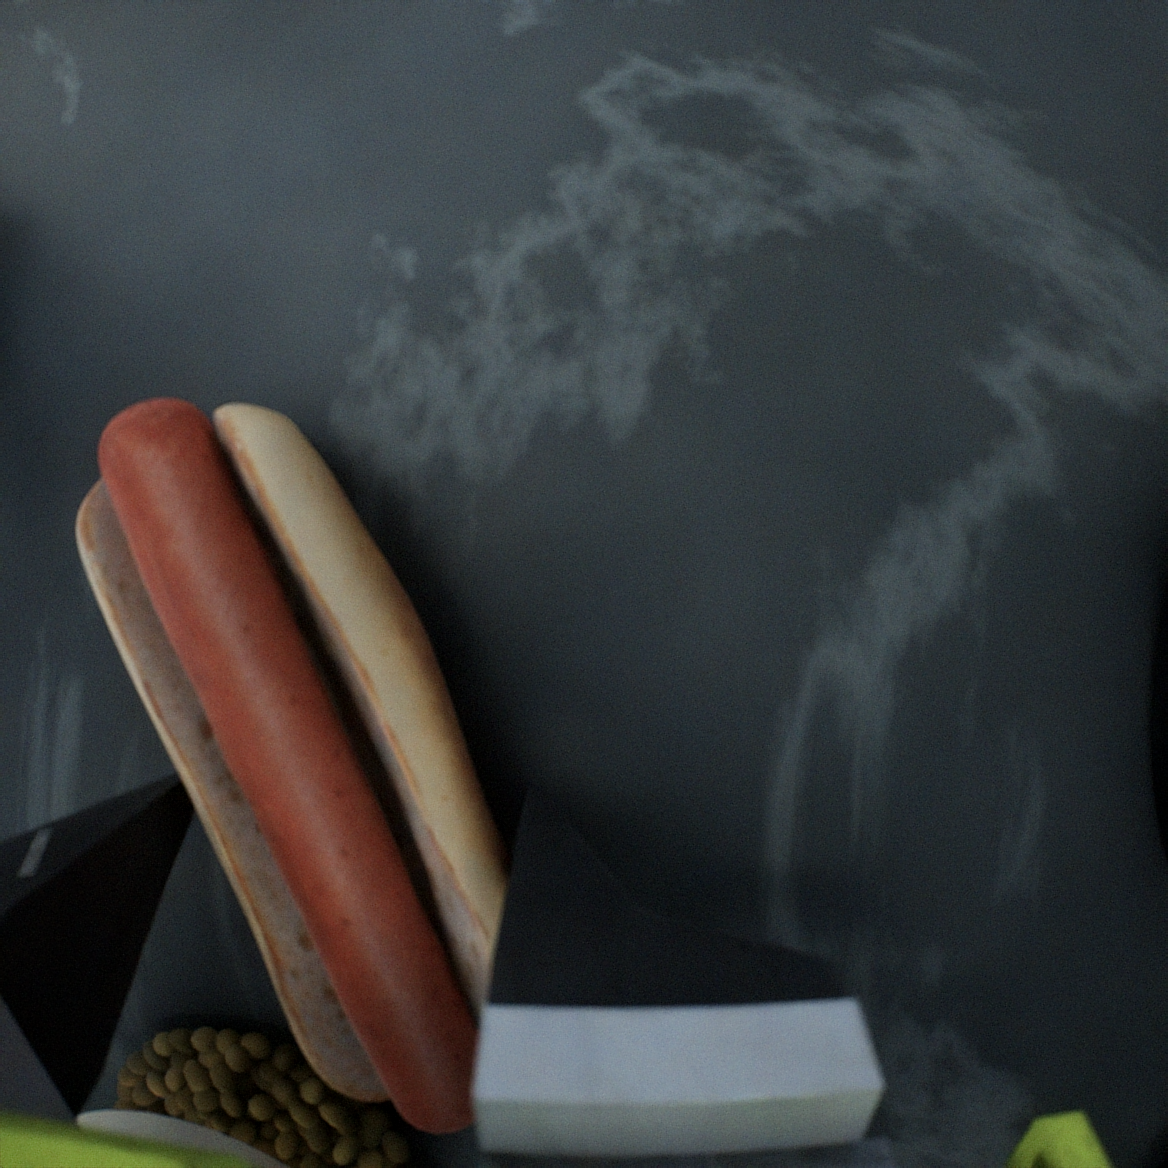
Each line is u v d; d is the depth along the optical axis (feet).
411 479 0.467
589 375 0.456
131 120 0.438
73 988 0.304
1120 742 0.477
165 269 0.452
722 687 0.479
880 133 0.430
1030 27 0.414
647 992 0.257
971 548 0.463
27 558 0.480
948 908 0.496
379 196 0.444
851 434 0.456
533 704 0.483
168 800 0.414
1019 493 0.458
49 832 0.342
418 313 0.454
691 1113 0.211
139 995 0.525
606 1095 0.211
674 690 0.480
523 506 0.467
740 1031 0.232
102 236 0.449
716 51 0.426
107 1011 0.329
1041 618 0.468
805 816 0.489
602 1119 0.212
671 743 0.484
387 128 0.438
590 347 0.454
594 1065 0.221
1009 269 0.439
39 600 0.484
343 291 0.453
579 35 0.426
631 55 0.428
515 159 0.439
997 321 0.444
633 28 0.425
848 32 0.420
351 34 0.428
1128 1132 0.523
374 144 0.439
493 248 0.447
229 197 0.445
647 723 0.483
